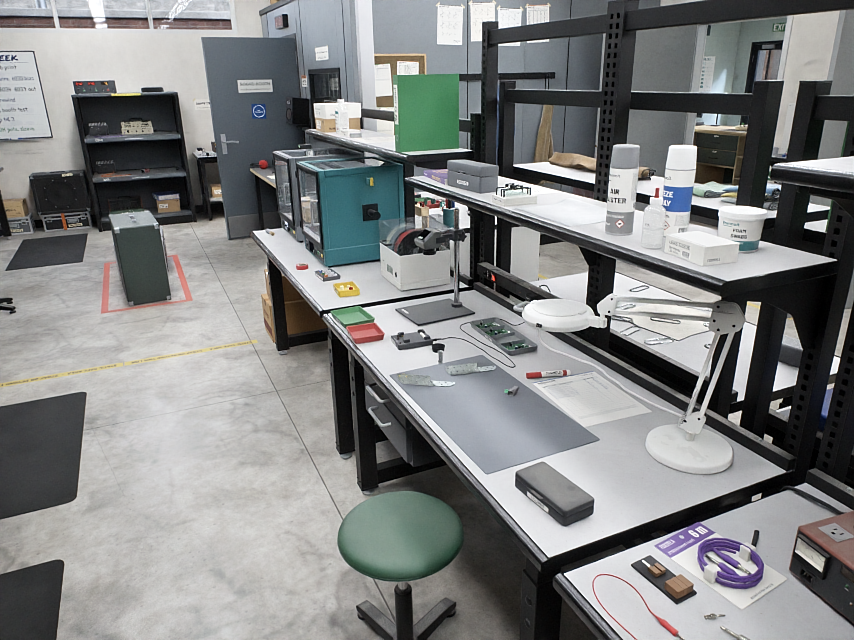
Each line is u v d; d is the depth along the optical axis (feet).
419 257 9.023
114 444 10.282
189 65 26.164
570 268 19.055
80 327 15.218
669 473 4.884
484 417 5.720
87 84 23.192
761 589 3.772
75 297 17.348
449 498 8.811
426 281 9.190
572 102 7.027
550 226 5.454
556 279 9.526
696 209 5.879
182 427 10.746
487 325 7.768
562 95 7.166
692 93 5.539
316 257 10.715
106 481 9.335
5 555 7.909
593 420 5.642
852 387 4.385
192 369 12.893
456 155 8.543
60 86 24.593
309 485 9.151
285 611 6.997
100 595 7.264
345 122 11.456
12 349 14.035
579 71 20.263
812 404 4.722
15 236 24.405
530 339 7.395
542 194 6.846
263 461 9.747
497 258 9.034
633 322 7.811
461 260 10.949
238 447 10.131
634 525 4.333
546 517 4.427
